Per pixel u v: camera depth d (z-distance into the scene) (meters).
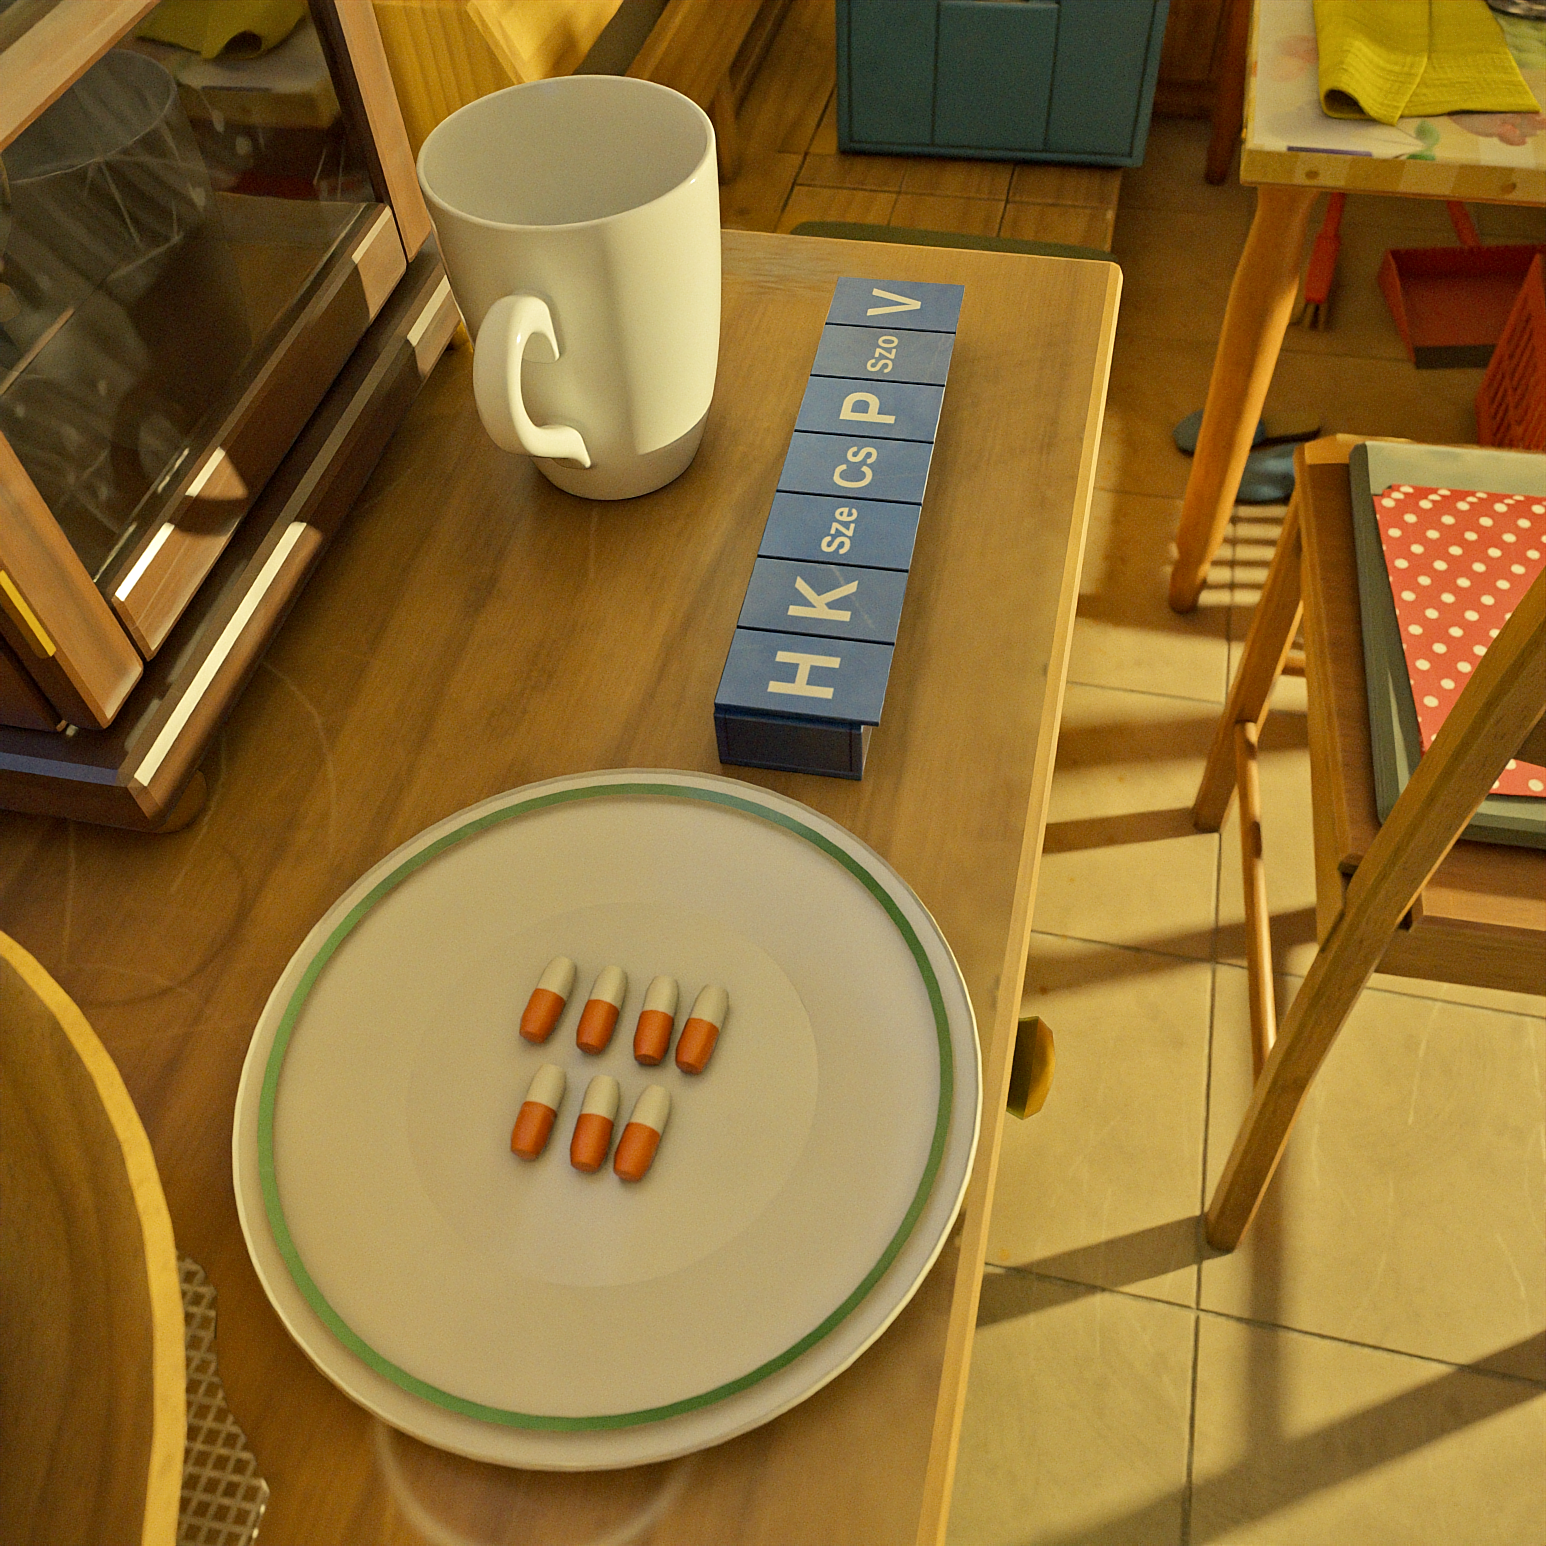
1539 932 0.816
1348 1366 1.103
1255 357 1.318
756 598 0.367
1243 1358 1.110
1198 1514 1.044
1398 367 1.871
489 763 0.366
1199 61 2.206
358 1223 0.282
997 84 1.306
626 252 0.349
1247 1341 1.118
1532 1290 1.131
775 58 1.529
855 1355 0.257
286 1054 0.304
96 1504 0.220
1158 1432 1.080
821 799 0.354
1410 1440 1.068
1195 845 1.414
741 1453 0.261
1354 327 1.930
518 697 0.380
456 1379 0.261
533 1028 0.303
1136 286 2.015
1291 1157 1.209
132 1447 0.201
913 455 0.400
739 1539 0.252
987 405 0.447
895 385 0.420
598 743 0.369
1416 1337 1.113
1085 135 1.327
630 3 1.178
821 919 0.321
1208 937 1.348
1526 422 1.574
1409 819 0.747
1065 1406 1.095
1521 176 0.798
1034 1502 1.055
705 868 0.332
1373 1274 1.145
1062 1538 1.039
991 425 0.441
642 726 0.371
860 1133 0.289
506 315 0.341
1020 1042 0.411
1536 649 0.607
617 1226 0.282
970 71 1.301
